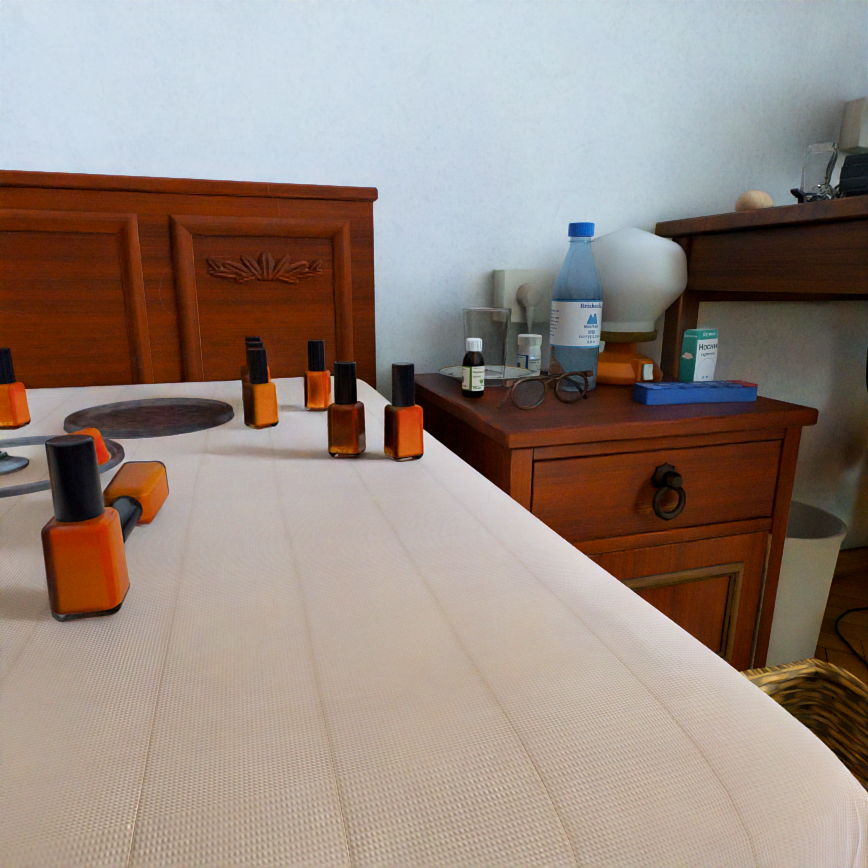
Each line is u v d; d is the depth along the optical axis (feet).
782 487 2.455
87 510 0.790
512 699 0.663
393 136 2.987
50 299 2.585
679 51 3.312
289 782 0.556
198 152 2.761
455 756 0.589
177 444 1.691
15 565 0.974
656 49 3.272
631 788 0.571
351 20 2.818
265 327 2.863
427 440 1.780
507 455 2.093
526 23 3.047
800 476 4.288
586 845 0.528
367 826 0.522
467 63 3.009
